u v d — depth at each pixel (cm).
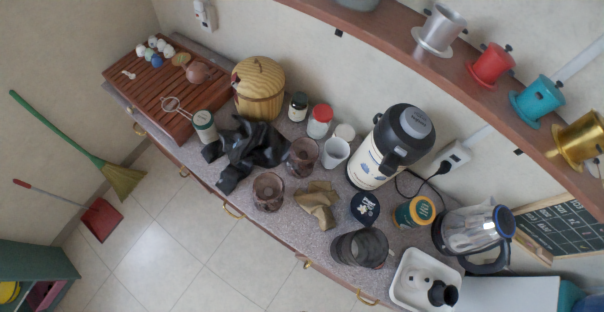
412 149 47.4
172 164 154.4
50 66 66.4
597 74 25.3
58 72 71.1
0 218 64.0
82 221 114.9
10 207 68.9
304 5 35.4
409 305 57.5
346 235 55.9
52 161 86.5
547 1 24.7
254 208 68.0
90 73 86.8
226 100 84.2
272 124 83.3
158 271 119.1
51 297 85.9
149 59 82.5
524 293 69.1
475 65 33.4
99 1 71.1
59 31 62.6
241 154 70.2
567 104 33.1
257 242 139.5
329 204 69.9
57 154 88.1
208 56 96.2
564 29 25.5
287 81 88.2
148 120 76.3
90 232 119.5
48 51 62.4
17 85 55.9
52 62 66.4
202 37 96.3
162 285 115.6
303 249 64.3
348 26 34.2
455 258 68.2
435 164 68.8
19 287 63.9
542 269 74.1
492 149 54.7
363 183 70.4
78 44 73.5
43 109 71.7
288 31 67.9
